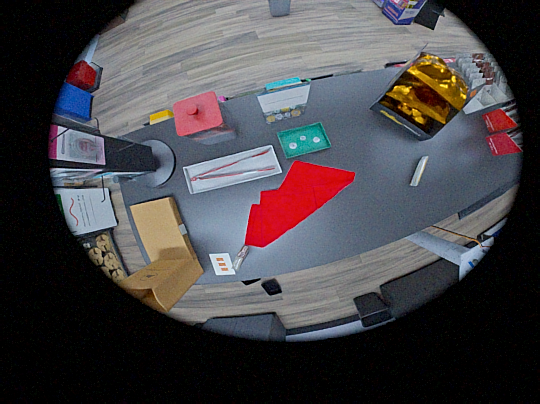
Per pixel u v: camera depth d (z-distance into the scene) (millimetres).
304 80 820
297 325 1193
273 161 585
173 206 541
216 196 567
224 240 536
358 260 1342
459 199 542
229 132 591
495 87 568
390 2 1676
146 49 1881
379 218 541
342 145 594
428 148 586
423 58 426
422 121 550
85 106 1581
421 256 1318
